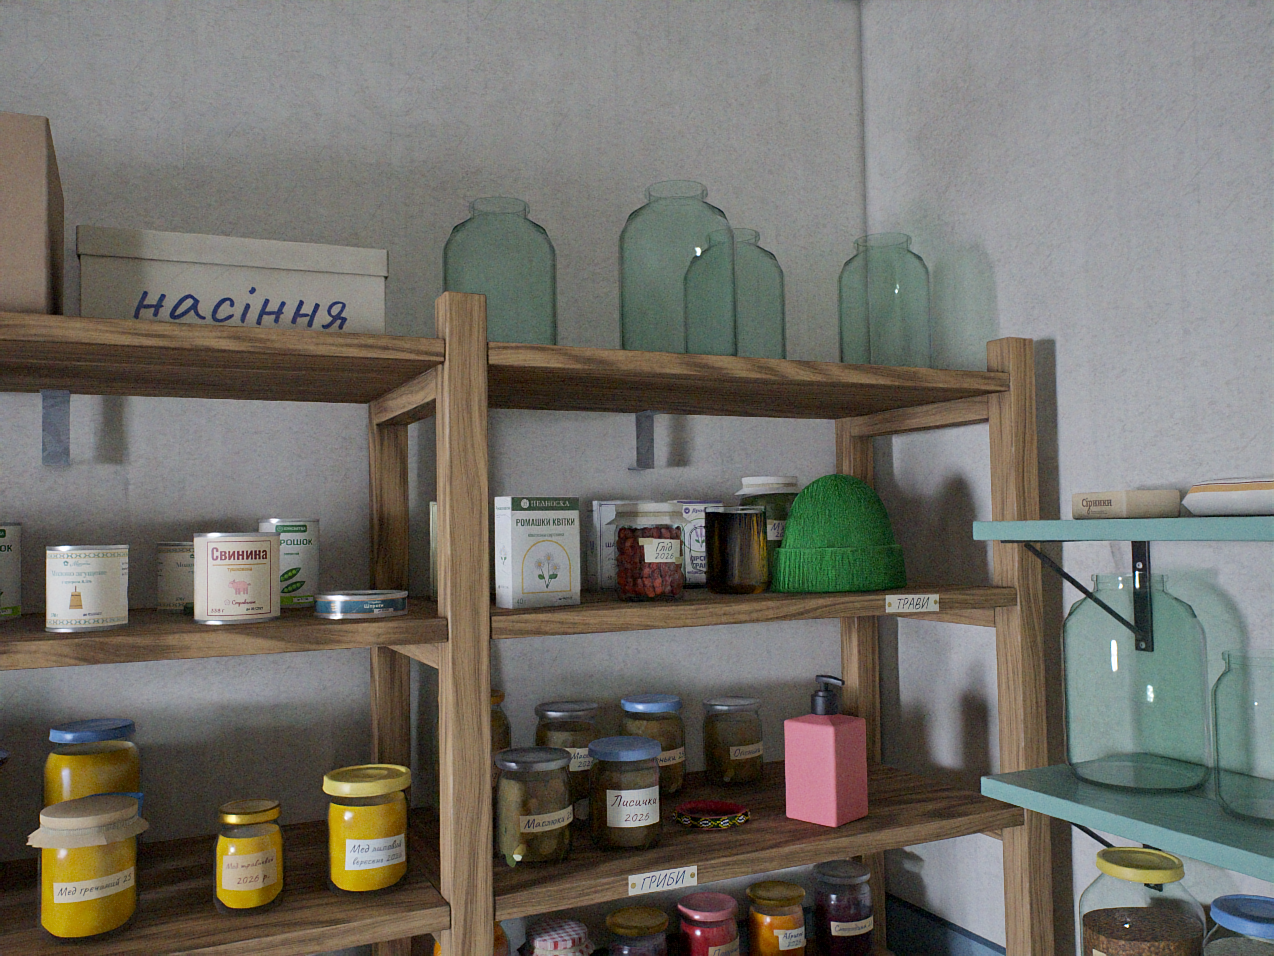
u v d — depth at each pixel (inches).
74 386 48.89
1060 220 58.83
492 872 43.35
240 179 56.58
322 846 50.92
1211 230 50.63
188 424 54.92
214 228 55.91
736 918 67.29
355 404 58.61
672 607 47.50
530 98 63.92
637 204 66.68
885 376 53.21
